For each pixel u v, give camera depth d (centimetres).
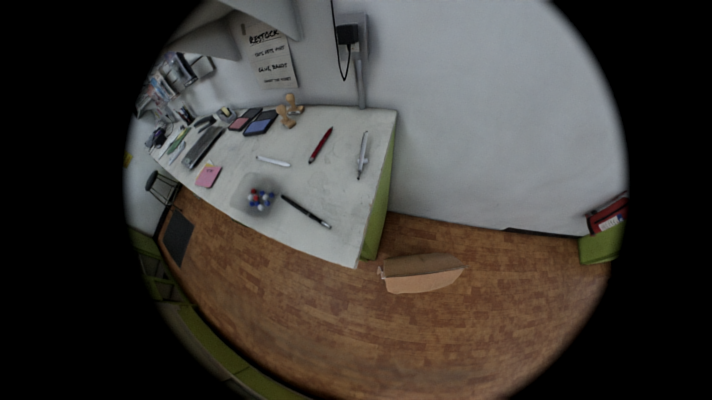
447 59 28.4
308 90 44.6
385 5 20.8
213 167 35.2
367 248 37.3
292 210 28.5
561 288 68.1
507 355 51.4
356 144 37.3
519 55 20.3
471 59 26.3
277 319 76.7
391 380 55.1
